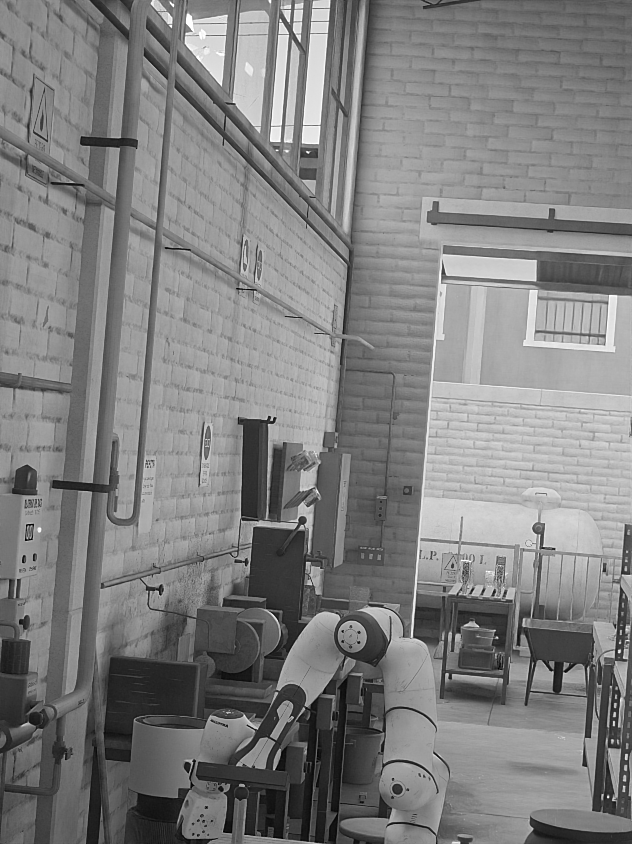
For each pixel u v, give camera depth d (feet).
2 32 14.648
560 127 39.098
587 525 54.360
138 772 16.463
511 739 37.882
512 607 43.201
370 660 12.591
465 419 57.856
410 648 12.595
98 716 17.945
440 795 12.700
